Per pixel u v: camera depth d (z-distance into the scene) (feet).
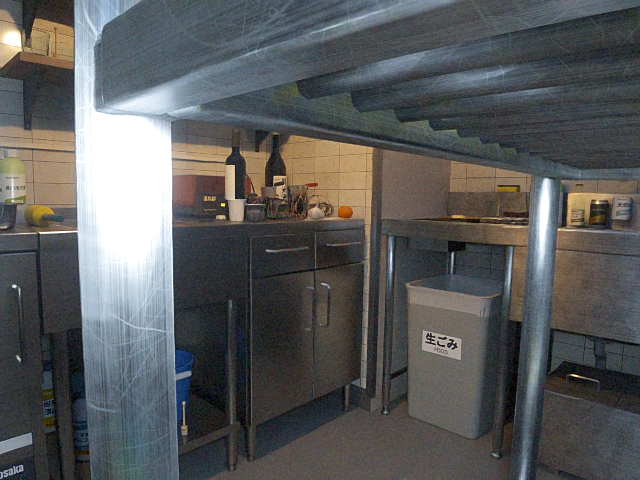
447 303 5.710
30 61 4.043
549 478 4.823
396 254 6.556
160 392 0.449
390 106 0.508
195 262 4.288
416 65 0.368
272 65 0.249
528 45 0.307
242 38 0.237
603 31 0.275
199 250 4.310
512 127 0.669
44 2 4.736
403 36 0.200
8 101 4.647
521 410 1.524
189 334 5.667
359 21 0.189
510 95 0.490
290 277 5.181
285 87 0.451
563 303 4.571
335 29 0.198
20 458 3.373
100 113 0.399
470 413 5.629
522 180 6.798
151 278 0.432
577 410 4.668
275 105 0.443
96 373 0.426
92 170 0.405
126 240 0.414
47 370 4.493
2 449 3.276
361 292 6.214
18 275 3.188
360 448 5.449
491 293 6.606
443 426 5.912
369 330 6.325
